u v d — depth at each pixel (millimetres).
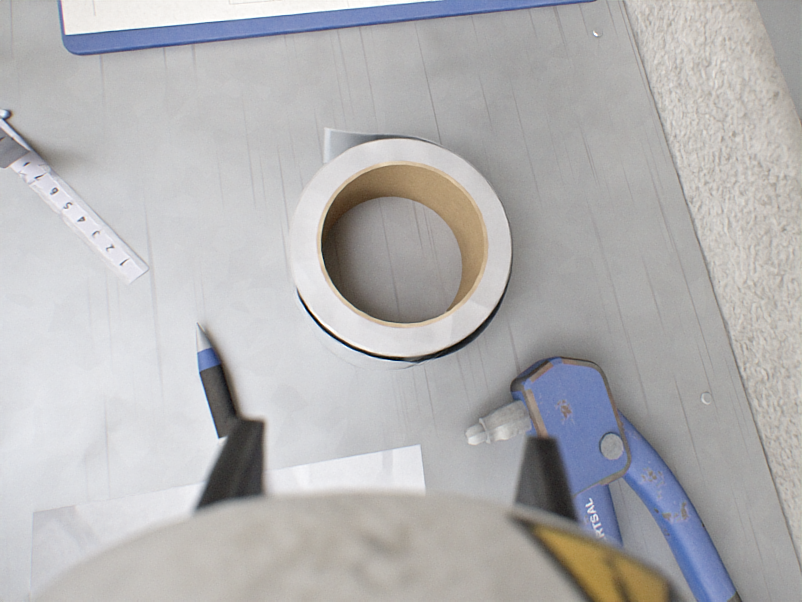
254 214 334
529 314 352
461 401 330
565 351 351
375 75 374
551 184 380
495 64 396
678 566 330
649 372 358
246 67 357
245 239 329
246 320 317
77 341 297
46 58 333
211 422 300
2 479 275
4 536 269
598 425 316
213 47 356
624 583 54
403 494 58
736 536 342
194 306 314
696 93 380
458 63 390
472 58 393
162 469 290
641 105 412
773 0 287
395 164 307
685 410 356
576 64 410
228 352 311
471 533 53
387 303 336
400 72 379
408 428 320
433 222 355
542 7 417
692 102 384
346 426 313
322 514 54
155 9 350
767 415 359
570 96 401
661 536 332
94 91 334
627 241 380
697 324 374
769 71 322
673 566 329
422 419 322
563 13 420
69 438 285
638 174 396
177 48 351
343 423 313
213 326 313
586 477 307
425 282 344
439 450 320
